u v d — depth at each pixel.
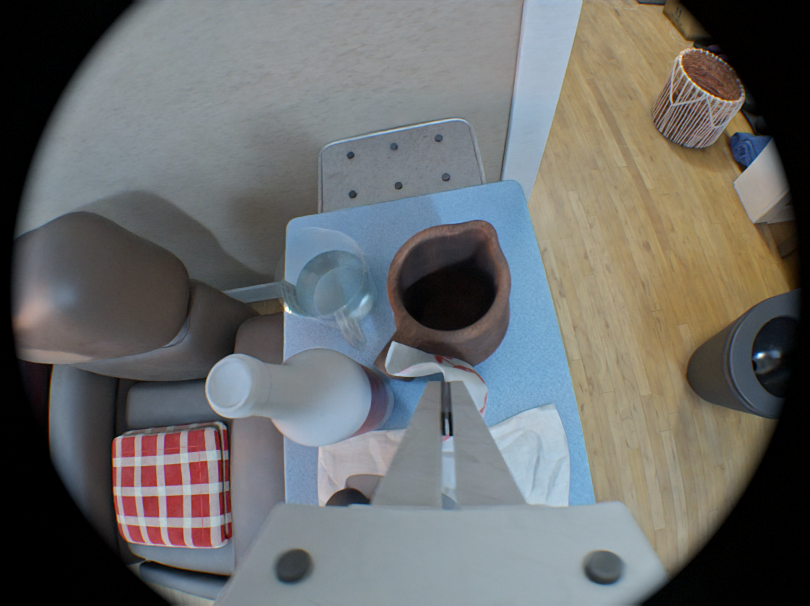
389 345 0.285
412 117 0.689
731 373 0.765
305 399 0.226
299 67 0.555
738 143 1.322
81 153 0.633
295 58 0.538
